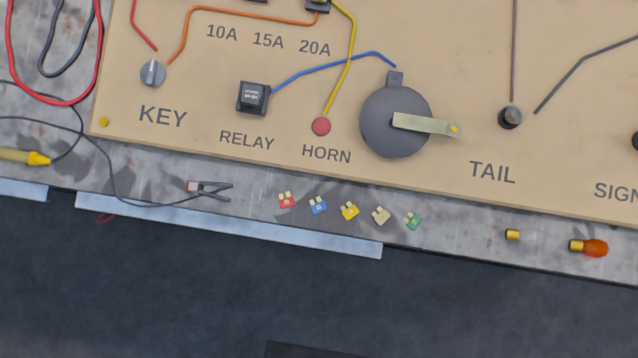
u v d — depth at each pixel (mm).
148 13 1099
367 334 1934
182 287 1943
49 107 1108
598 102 1090
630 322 1936
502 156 1084
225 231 1145
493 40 1096
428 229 1095
